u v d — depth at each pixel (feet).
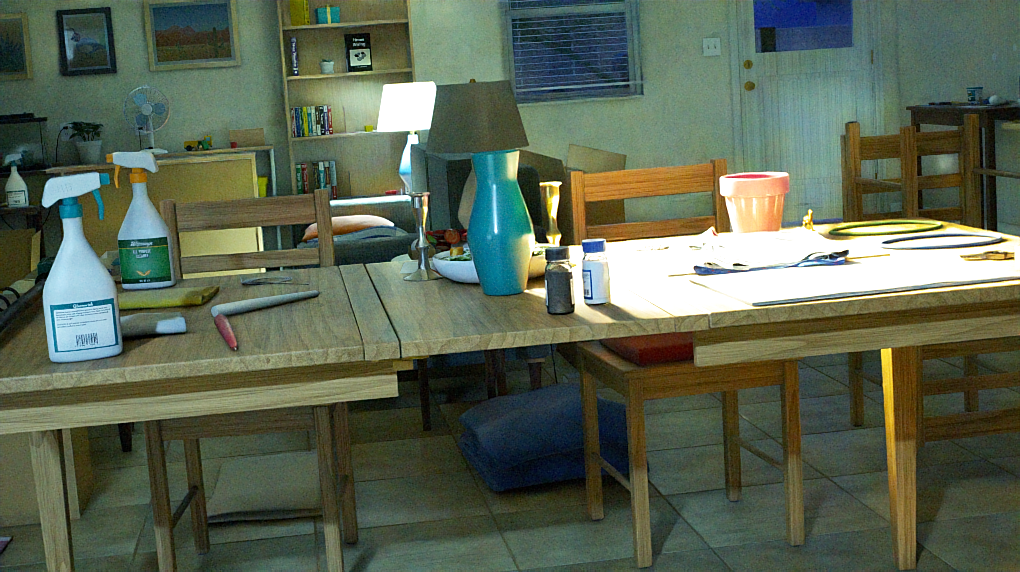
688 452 14.199
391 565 11.479
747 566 10.910
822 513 12.039
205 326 7.877
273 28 30.370
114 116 30.118
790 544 11.268
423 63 30.920
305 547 12.068
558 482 13.475
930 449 13.712
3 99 29.748
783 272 8.273
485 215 8.159
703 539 11.616
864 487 12.671
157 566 11.824
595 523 12.191
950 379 13.300
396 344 7.036
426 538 12.096
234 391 7.232
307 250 11.746
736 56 31.849
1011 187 27.562
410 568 11.379
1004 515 11.656
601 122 31.644
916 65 31.546
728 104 32.011
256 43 30.358
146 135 30.262
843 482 12.861
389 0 30.516
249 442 15.788
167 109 30.259
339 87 30.590
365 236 18.970
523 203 8.244
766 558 11.055
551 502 12.867
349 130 30.733
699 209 32.213
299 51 30.375
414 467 14.330
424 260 9.165
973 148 14.373
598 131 31.660
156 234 9.512
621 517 12.305
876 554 10.971
